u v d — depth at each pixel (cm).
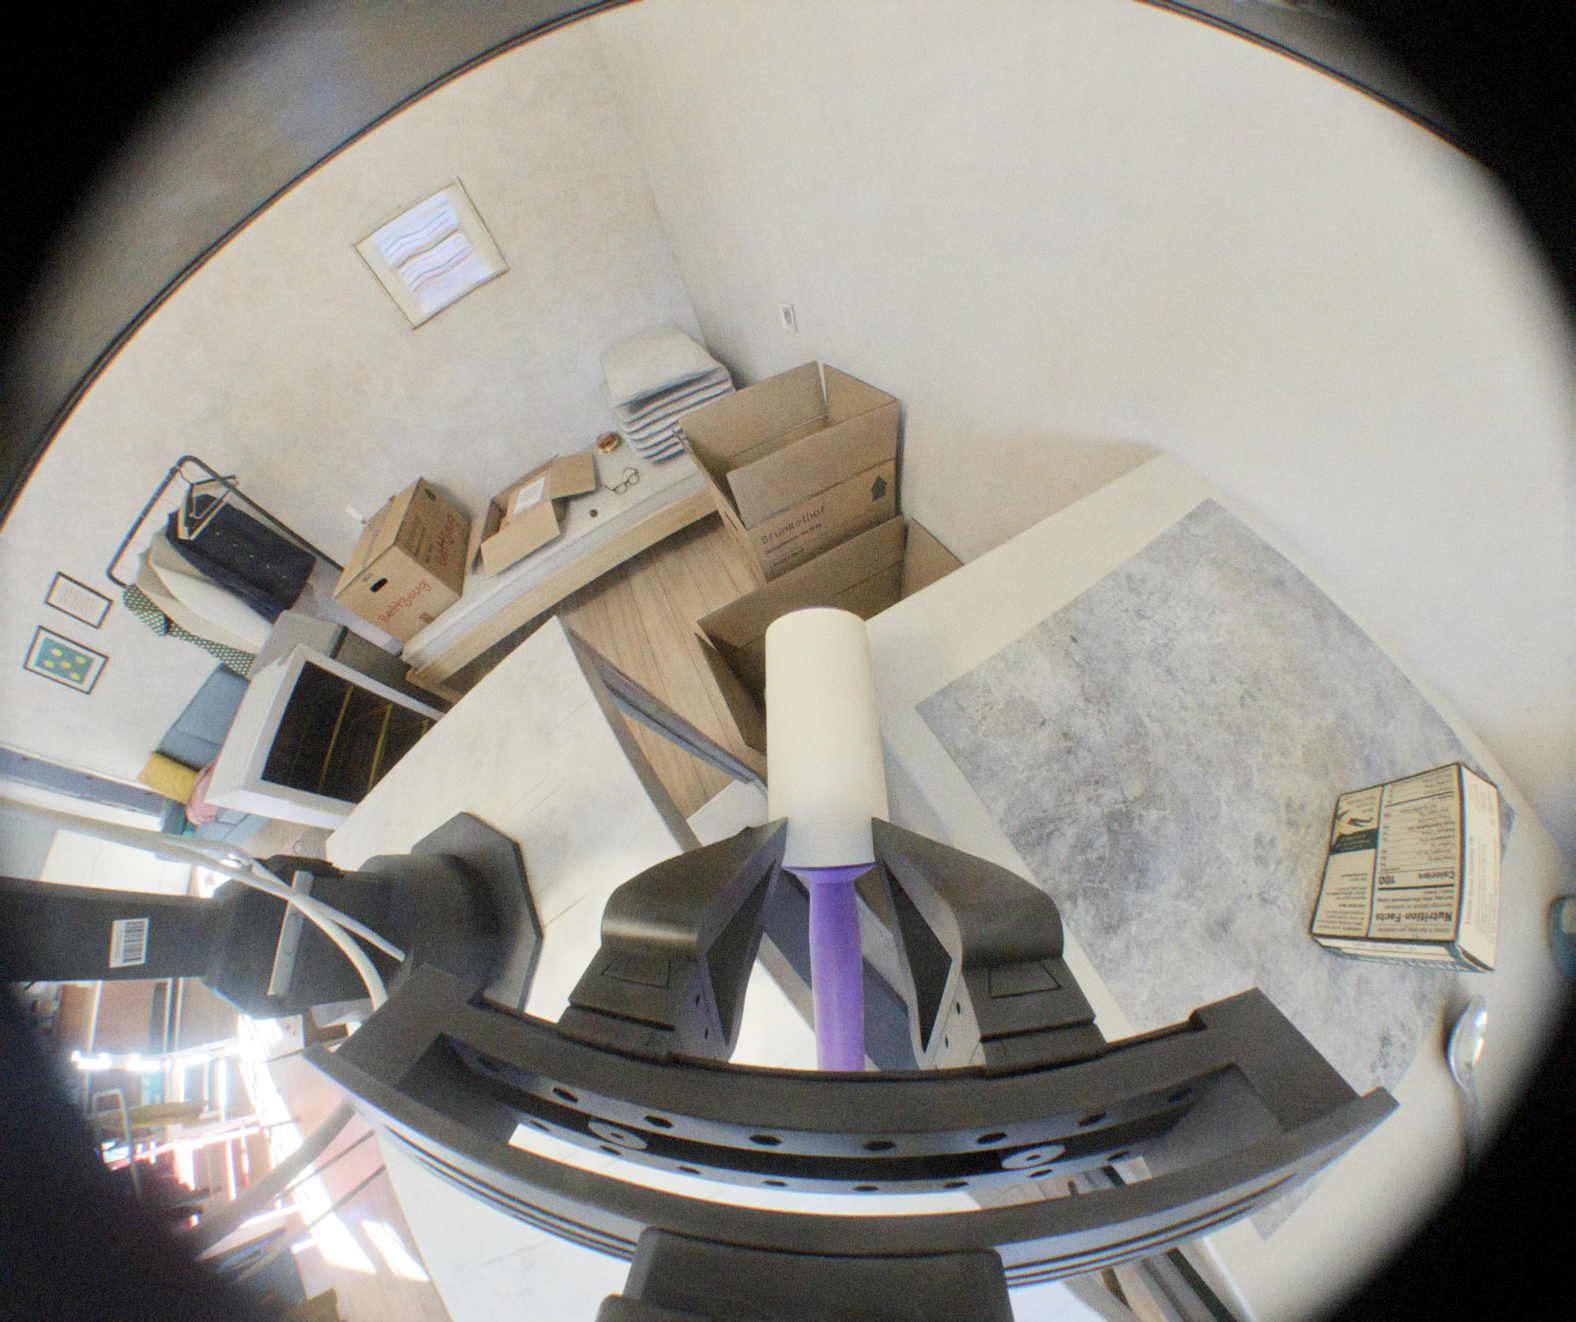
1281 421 20.7
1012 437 54.6
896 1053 59.4
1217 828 16.7
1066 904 17.5
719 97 47.3
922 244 43.8
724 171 66.1
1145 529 28.2
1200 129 11.5
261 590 95.8
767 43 30.8
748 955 8.4
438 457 145.0
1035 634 25.8
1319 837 14.0
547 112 67.7
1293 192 9.8
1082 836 19.0
